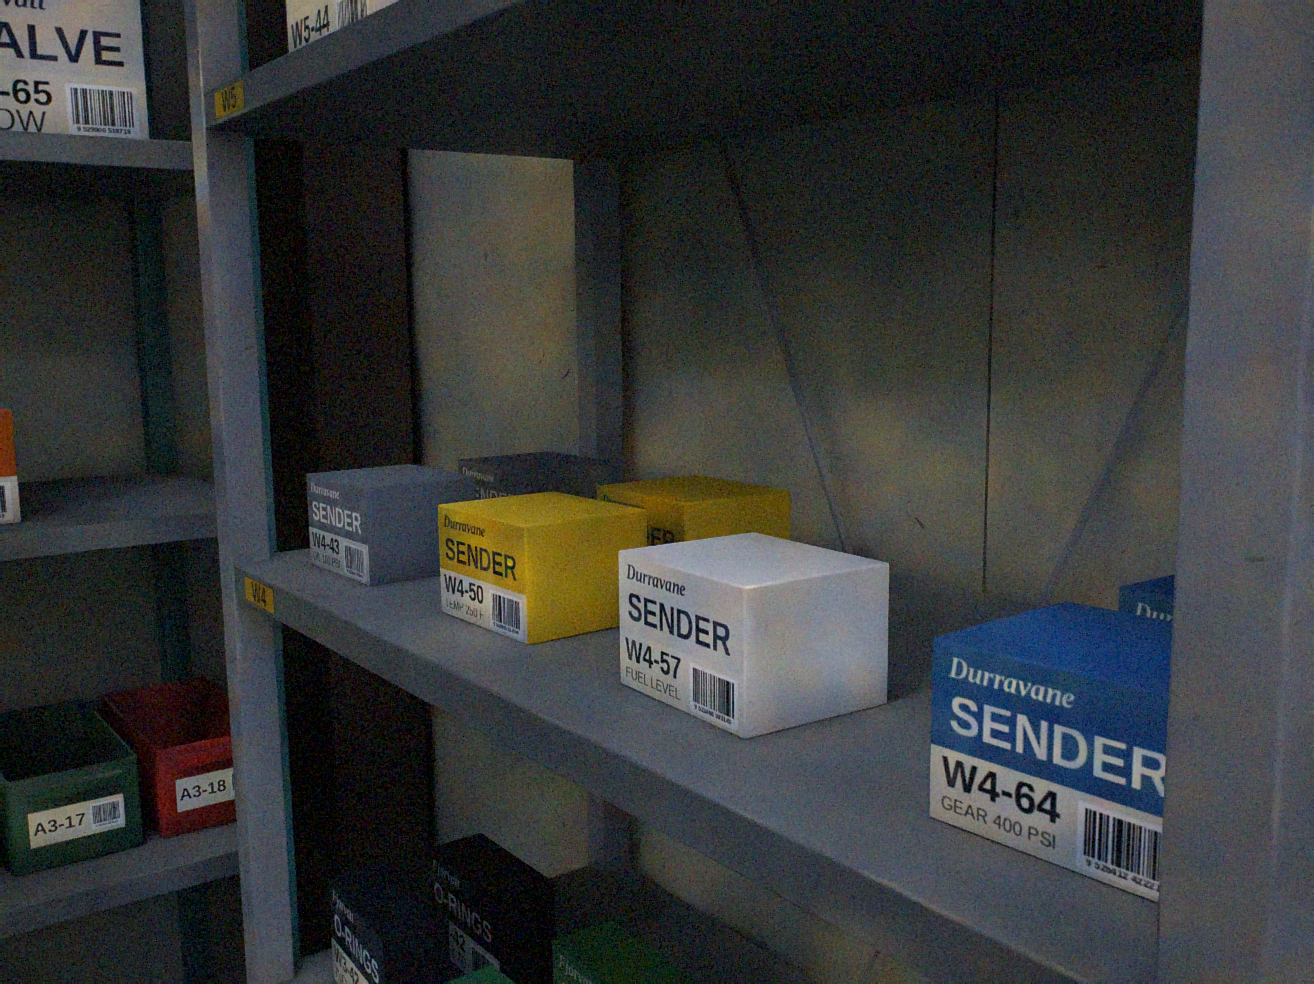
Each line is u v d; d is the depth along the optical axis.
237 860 1.460
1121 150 0.851
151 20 1.710
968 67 0.812
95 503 1.465
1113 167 0.857
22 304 1.656
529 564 0.816
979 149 0.947
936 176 0.982
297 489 1.895
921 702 0.696
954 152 0.966
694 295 1.243
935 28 0.696
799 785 0.578
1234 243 0.342
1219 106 0.342
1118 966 0.417
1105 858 0.474
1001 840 0.510
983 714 0.511
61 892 1.357
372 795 1.772
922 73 0.831
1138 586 0.617
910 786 0.575
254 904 1.146
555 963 1.039
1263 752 0.350
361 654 0.882
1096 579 0.900
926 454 1.018
